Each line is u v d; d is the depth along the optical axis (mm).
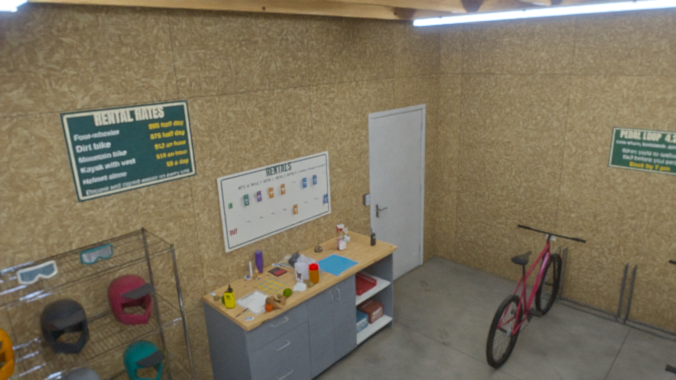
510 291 5039
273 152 3693
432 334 4320
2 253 2415
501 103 4891
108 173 2757
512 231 5148
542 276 4292
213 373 3604
